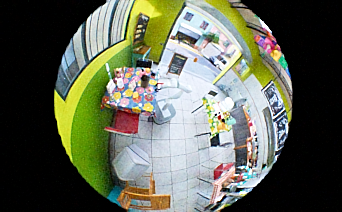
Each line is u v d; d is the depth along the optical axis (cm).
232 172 57.5
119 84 73.3
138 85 94.4
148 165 51.6
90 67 30.3
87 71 27.5
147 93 93.7
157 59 253.0
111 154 70.3
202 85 316.5
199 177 97.2
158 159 106.3
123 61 109.9
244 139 163.9
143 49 154.7
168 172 93.9
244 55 162.1
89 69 29.7
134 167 36.4
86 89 32.4
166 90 210.8
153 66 252.8
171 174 92.3
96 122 53.1
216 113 118.8
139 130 125.7
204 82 344.6
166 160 110.2
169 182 77.4
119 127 77.5
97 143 44.4
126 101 75.3
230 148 181.8
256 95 236.0
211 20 97.5
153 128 140.0
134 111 81.4
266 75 134.8
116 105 66.8
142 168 44.0
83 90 27.6
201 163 124.9
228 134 217.8
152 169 88.6
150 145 117.8
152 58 246.2
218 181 49.8
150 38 171.8
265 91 116.6
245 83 327.3
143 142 115.8
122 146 92.3
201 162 126.7
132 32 81.3
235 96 369.5
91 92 42.2
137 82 96.4
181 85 76.2
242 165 92.1
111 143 83.4
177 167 106.4
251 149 105.7
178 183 79.2
